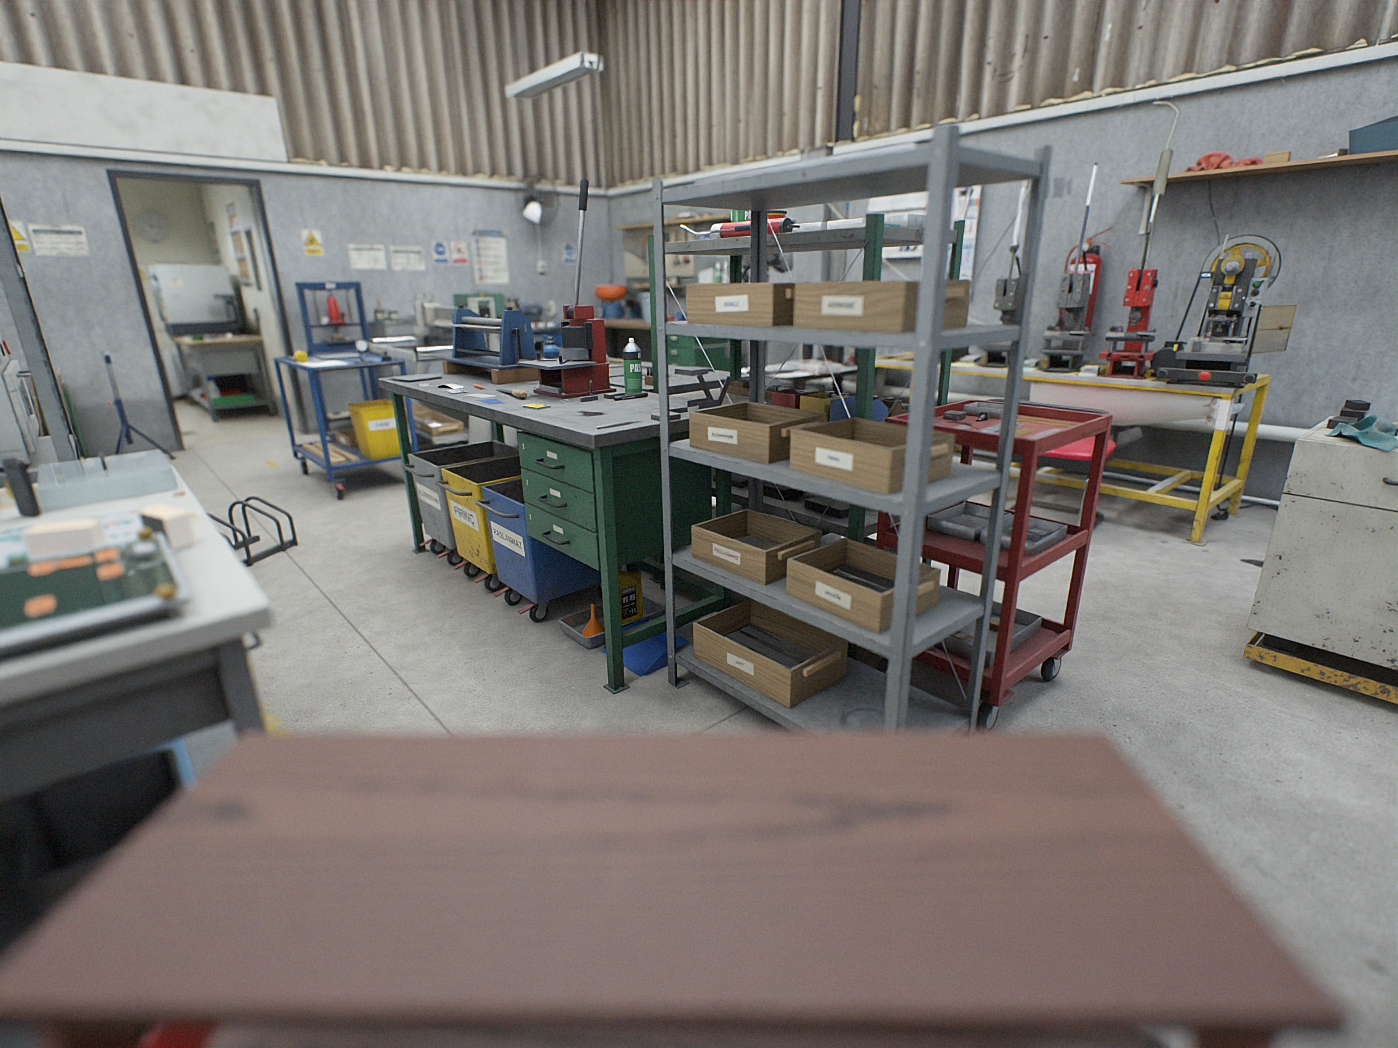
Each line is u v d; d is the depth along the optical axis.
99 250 5.200
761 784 0.657
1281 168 3.487
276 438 6.230
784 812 0.622
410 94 6.346
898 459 1.527
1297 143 3.542
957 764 0.679
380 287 6.506
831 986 0.468
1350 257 3.490
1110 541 3.488
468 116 6.708
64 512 1.507
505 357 2.996
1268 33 3.590
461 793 0.652
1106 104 4.080
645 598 2.824
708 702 2.207
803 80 5.646
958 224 2.123
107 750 1.023
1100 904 0.525
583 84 7.386
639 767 0.683
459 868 0.568
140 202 7.982
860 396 2.033
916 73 4.952
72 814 1.265
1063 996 0.459
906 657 1.574
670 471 2.105
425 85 6.390
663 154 7.109
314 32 5.768
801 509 2.359
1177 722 2.070
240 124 5.564
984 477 1.656
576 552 2.251
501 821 0.617
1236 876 1.537
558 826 0.610
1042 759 0.684
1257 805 1.742
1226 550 3.350
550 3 6.956
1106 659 2.416
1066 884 0.543
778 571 1.944
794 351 6.297
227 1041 0.693
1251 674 2.311
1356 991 1.287
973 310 4.985
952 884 0.545
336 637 2.657
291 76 5.750
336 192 6.100
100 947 0.504
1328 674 2.187
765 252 2.110
